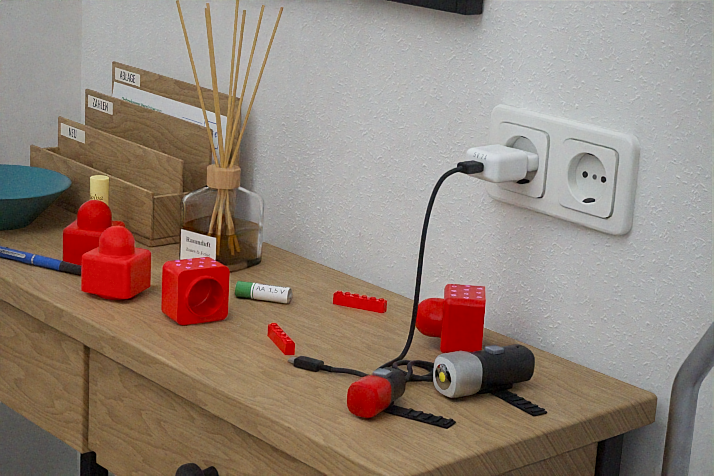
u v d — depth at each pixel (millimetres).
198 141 1510
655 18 1148
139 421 1247
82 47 1760
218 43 1563
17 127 1731
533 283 1278
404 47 1357
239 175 1421
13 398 1406
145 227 1480
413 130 1363
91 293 1333
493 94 1284
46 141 1760
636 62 1167
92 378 1302
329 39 1432
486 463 1056
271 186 1528
